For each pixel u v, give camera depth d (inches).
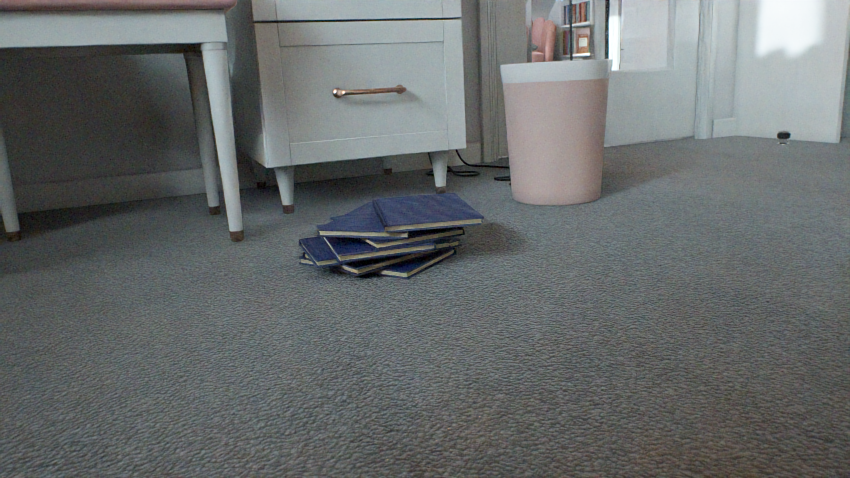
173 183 62.64
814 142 77.79
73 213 56.50
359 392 21.45
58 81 57.77
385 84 50.51
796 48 79.17
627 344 24.07
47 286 35.22
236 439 18.98
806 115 79.16
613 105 81.35
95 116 59.45
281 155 48.39
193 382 22.81
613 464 16.85
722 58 86.58
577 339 24.75
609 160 71.61
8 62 56.05
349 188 62.02
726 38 86.17
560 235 40.38
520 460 17.24
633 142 85.92
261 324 28.00
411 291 31.29
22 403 21.89
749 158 67.82
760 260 33.27
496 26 73.08
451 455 17.63
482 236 41.14
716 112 88.05
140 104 60.69
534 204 49.83
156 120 61.49
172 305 31.06
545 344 24.45
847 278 29.92
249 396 21.57
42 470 17.90
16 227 46.69
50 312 30.96
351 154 50.45
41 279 36.62
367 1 48.57
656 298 28.65
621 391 20.61
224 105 40.90
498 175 65.18
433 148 53.01
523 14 74.08
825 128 77.12
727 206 46.00
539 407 19.90
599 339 24.64
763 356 22.52
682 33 83.26
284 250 40.22
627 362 22.61
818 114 77.70
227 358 24.68
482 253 37.25
